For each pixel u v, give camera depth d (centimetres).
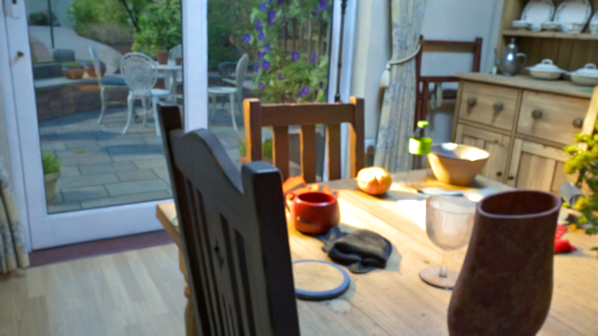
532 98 286.9
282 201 48.2
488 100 314.0
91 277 242.4
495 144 314.1
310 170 164.9
